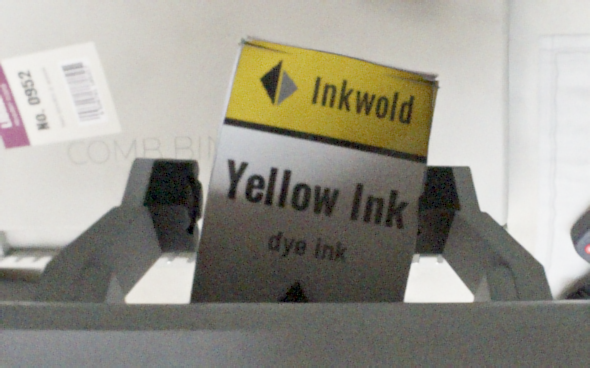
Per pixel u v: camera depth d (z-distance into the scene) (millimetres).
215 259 134
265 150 133
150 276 474
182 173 136
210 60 321
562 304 115
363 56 311
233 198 133
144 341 98
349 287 139
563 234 415
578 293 423
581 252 394
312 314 106
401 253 140
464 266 145
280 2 304
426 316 109
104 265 115
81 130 347
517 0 355
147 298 483
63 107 342
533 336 108
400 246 140
